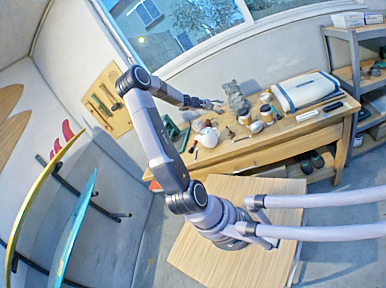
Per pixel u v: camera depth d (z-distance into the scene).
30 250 0.391
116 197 1.655
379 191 0.105
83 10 0.624
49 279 0.346
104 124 1.363
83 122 1.399
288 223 0.520
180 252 0.628
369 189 0.116
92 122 1.397
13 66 0.481
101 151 1.664
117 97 1.187
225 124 1.025
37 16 0.400
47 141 0.977
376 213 0.727
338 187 1.098
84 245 0.987
